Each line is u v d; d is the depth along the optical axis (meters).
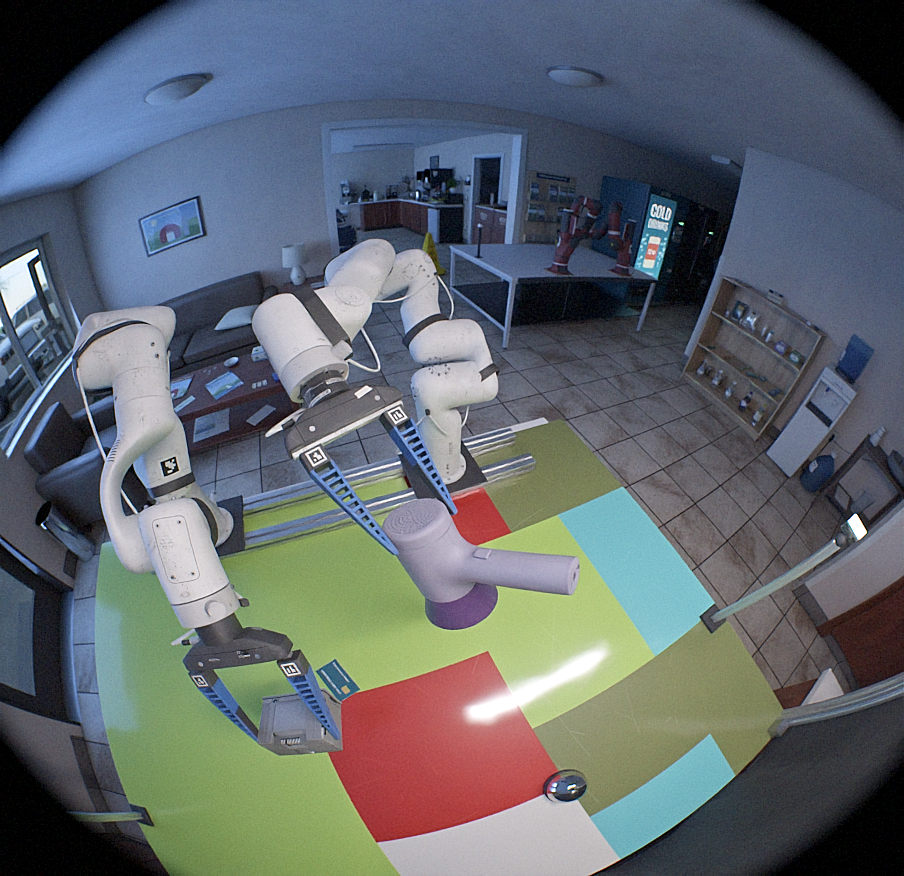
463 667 0.576
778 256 1.678
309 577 0.698
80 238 1.333
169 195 1.678
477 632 0.632
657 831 0.239
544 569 0.296
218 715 0.420
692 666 0.538
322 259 2.935
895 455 1.122
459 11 0.456
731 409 2.439
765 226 1.641
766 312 2.008
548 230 3.624
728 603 1.347
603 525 0.826
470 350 0.701
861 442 1.444
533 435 1.056
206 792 0.260
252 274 2.554
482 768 0.416
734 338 2.412
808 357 1.608
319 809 0.309
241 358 2.046
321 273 3.040
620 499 0.885
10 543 0.637
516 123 2.428
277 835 0.229
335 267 0.573
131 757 0.240
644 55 0.592
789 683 0.912
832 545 0.324
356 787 0.365
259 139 1.730
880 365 1.158
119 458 0.259
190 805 0.212
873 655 0.606
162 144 1.244
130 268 1.927
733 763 0.323
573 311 3.243
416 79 1.390
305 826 0.268
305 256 2.616
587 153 2.904
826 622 1.032
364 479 0.868
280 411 2.143
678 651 0.570
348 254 0.561
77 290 1.490
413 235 7.054
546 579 0.292
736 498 1.859
